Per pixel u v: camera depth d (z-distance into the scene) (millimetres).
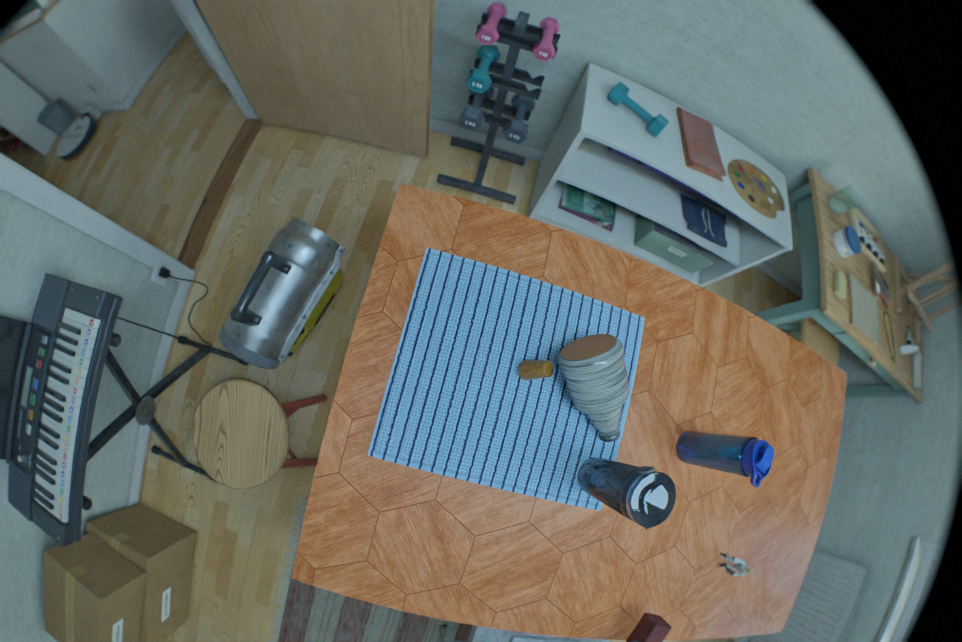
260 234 1455
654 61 744
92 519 1108
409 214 720
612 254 717
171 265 1184
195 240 1451
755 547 687
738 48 535
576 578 688
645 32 657
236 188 1465
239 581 1393
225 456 959
